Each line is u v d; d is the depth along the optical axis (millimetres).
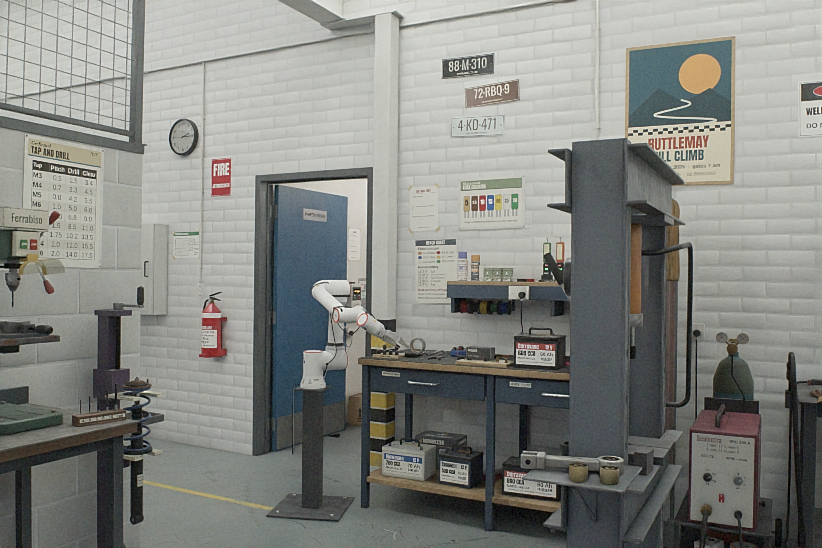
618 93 4207
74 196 3088
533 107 4451
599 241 1707
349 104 5081
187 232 5788
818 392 3294
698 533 3489
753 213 3863
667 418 3717
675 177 2130
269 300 5553
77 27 6468
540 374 3721
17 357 2863
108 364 3088
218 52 5661
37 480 2941
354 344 6832
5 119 2802
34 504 2928
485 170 4596
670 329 3855
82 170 3123
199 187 5737
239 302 5529
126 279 3351
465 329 4648
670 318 3853
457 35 4695
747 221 3876
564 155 1775
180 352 5815
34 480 2928
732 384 3629
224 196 5614
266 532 3817
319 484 4209
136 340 3405
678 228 3894
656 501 1907
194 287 5750
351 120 5072
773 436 3803
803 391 3405
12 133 2835
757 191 3854
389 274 4790
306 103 5255
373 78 4991
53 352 3009
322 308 6068
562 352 3838
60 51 6575
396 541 3715
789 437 3633
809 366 3728
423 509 4236
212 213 5669
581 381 1723
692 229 4009
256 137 5470
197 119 5756
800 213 3756
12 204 2839
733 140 3906
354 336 6831
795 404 2906
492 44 4580
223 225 5614
